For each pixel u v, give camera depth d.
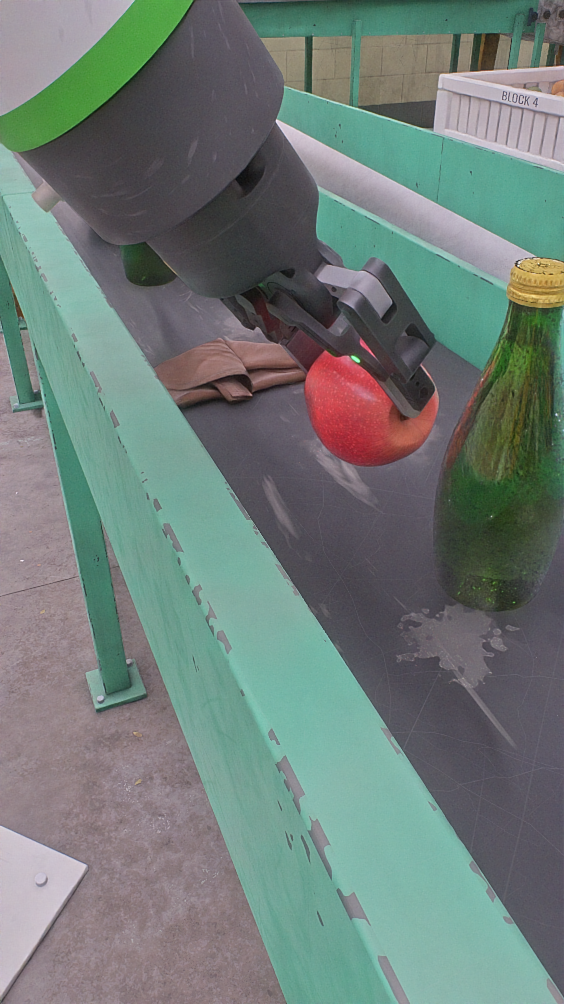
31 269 0.802
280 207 0.318
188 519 0.404
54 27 0.237
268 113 0.289
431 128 6.468
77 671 1.551
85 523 1.257
